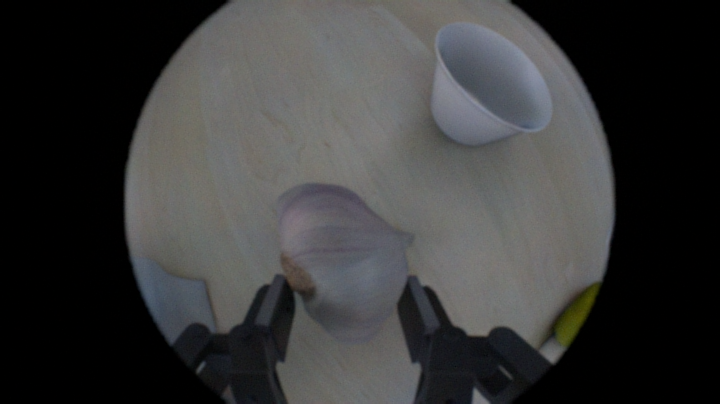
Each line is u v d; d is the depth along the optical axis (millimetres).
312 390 115
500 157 147
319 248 80
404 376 121
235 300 121
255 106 140
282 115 140
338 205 83
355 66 150
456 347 61
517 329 130
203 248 124
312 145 139
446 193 140
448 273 133
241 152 135
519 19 195
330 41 152
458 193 141
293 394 113
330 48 151
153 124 132
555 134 157
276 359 70
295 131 139
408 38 158
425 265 133
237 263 125
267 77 144
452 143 146
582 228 147
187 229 125
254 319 75
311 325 123
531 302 134
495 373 63
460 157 145
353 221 83
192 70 143
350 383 118
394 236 95
